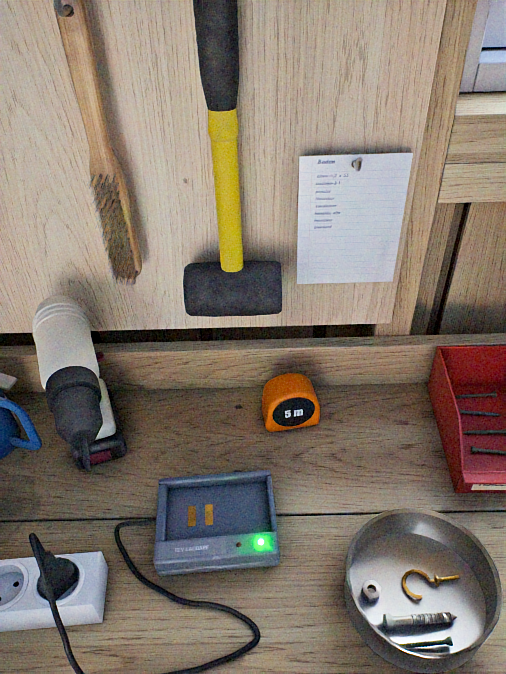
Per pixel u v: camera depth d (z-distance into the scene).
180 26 0.484
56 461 0.697
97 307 0.690
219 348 0.730
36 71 0.507
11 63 0.503
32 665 0.534
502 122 0.555
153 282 0.665
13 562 0.562
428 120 0.552
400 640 0.538
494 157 0.579
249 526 0.611
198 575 0.590
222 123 0.492
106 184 0.536
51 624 0.550
